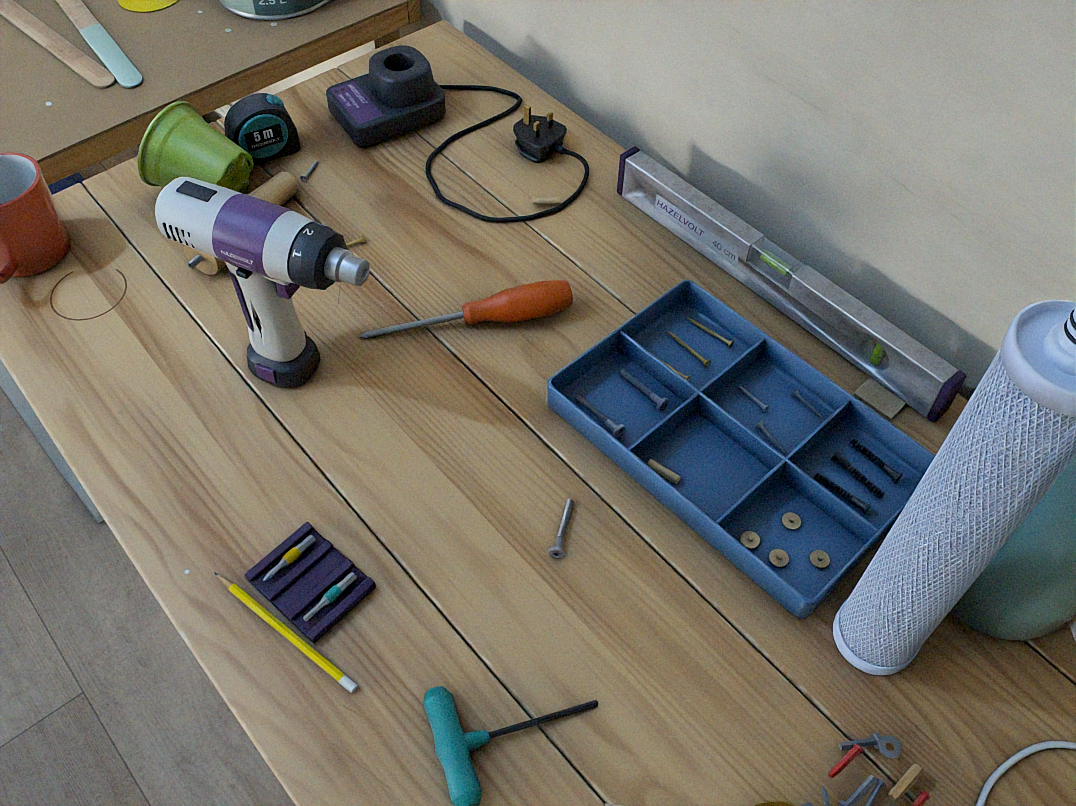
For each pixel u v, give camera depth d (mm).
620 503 802
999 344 846
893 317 930
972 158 771
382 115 1055
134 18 1200
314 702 696
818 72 846
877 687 711
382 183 1033
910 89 782
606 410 855
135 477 807
